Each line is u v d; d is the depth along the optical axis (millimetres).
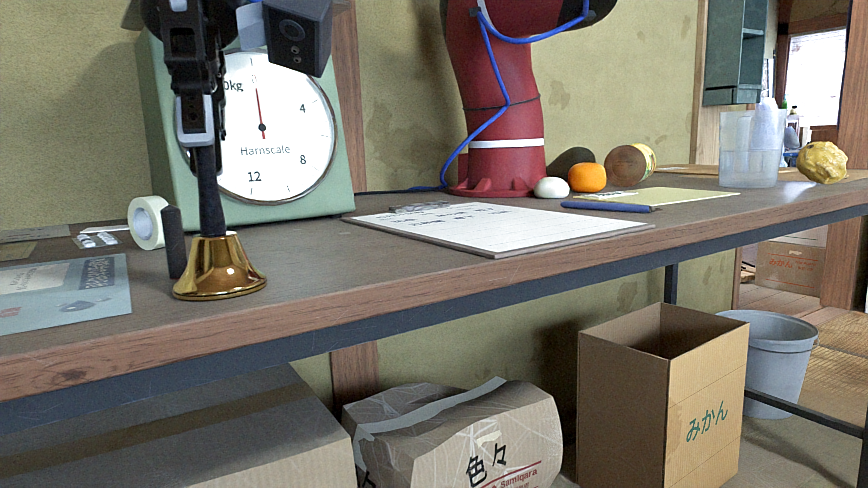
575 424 1522
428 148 1129
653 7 1434
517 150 931
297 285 411
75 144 802
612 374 1076
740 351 1137
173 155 637
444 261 470
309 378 1062
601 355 1091
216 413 685
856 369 1852
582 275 589
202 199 390
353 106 1013
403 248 532
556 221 626
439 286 439
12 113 757
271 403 702
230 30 443
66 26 775
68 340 312
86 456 599
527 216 671
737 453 1201
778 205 717
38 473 570
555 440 874
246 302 373
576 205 748
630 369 1041
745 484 1176
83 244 617
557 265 508
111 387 357
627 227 575
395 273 436
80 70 792
